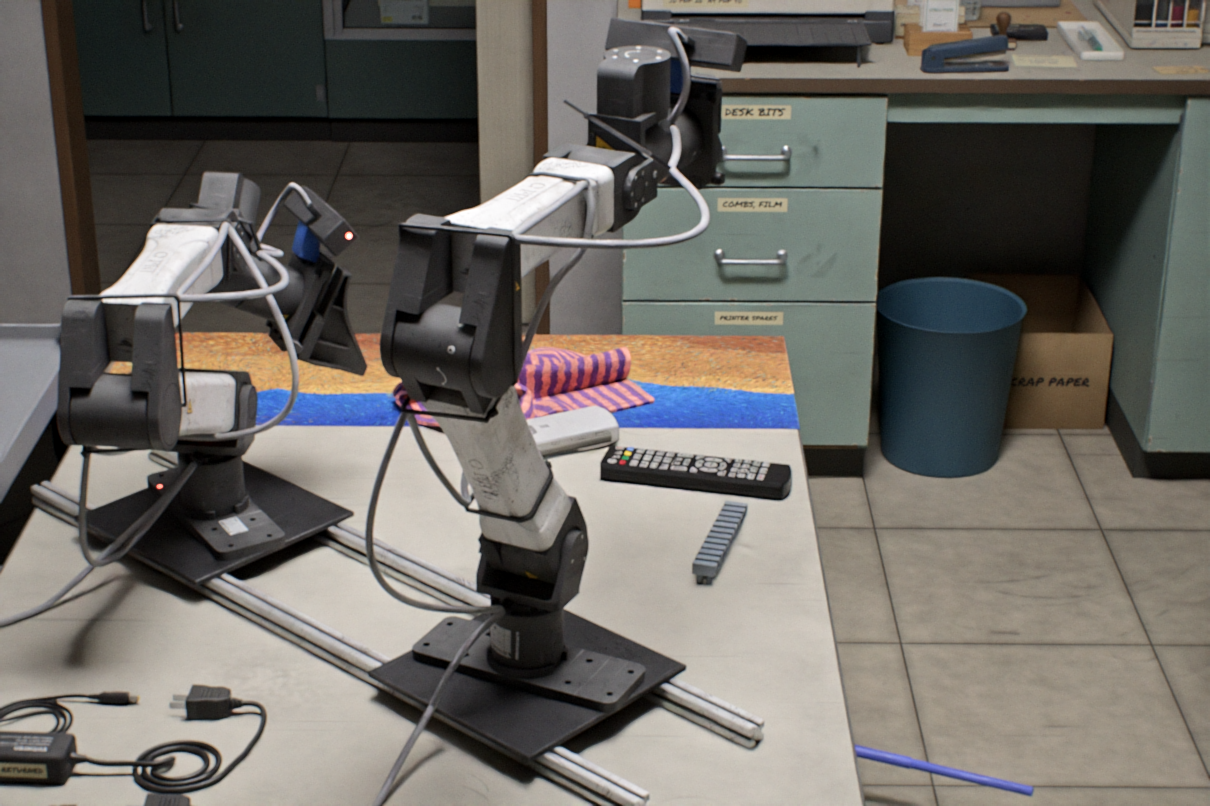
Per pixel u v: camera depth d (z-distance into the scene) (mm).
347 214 5346
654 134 1854
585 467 2292
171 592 2041
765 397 2460
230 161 5741
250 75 5787
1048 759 3128
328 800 1727
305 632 1935
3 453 2177
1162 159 3775
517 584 1840
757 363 2551
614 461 2255
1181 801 3031
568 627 1929
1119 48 3721
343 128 5883
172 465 2279
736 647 1949
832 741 1807
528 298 4628
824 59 3707
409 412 1661
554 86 4298
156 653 1938
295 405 2437
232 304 2102
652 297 3774
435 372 1612
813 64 3677
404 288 1618
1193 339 3794
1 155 4370
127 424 1812
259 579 2064
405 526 2166
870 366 3823
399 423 1664
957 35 3713
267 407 2432
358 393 2469
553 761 1744
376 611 2008
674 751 1793
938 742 3169
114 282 4909
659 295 3773
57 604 2019
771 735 1815
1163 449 3883
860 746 2985
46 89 4313
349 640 1919
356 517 2184
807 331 3797
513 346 1624
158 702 1862
